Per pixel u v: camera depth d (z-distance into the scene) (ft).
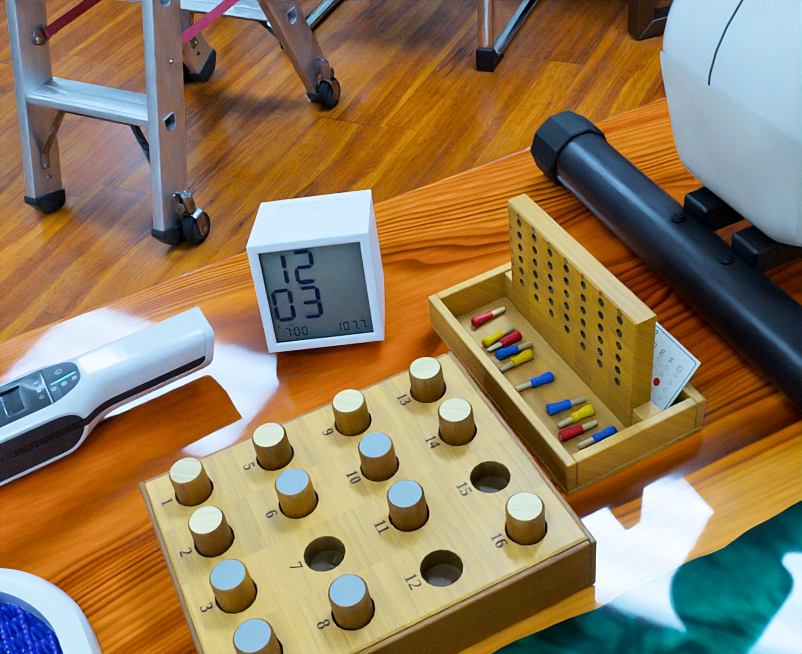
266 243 2.684
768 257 2.623
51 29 7.564
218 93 9.132
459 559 2.120
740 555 2.237
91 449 2.719
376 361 2.825
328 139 8.338
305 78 8.500
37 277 7.470
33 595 2.308
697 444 2.474
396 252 3.165
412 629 2.019
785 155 2.285
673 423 2.421
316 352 2.882
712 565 2.228
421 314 2.942
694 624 2.132
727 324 2.574
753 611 2.136
